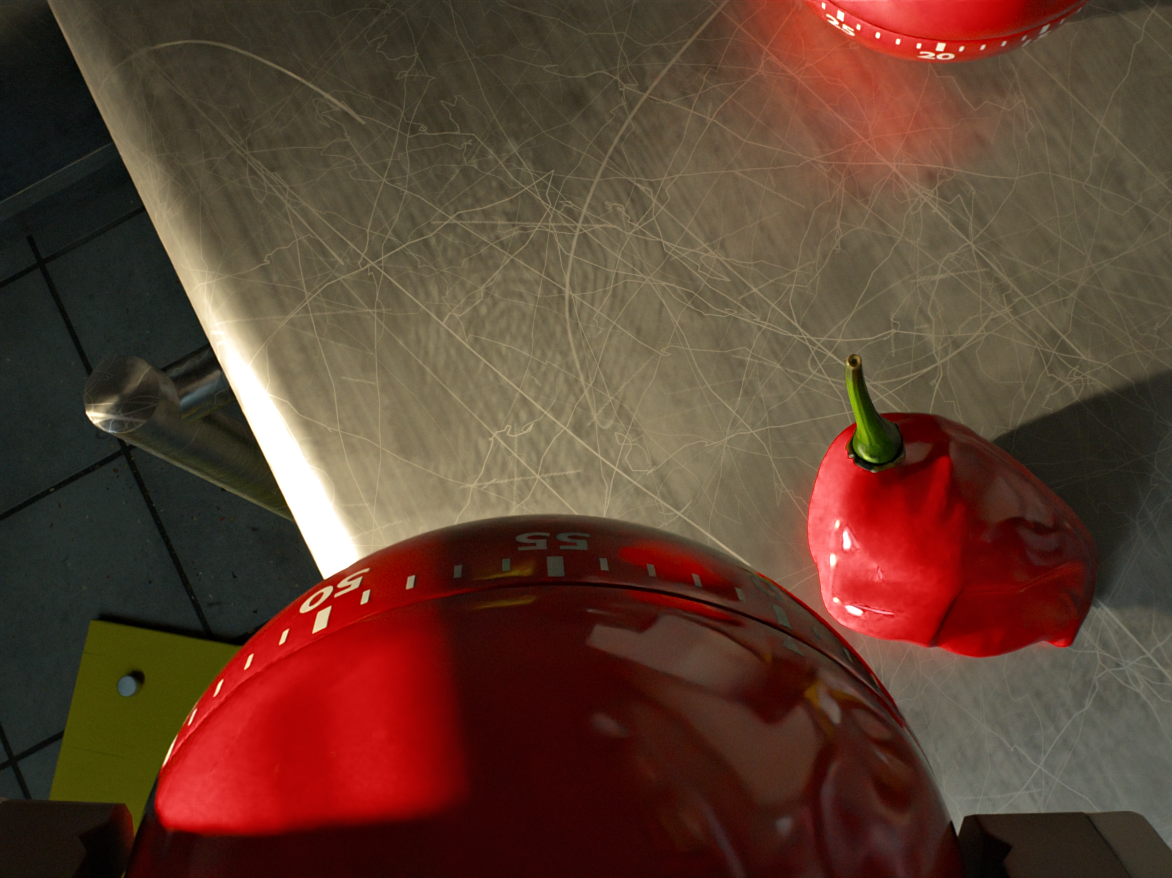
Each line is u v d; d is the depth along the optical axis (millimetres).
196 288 268
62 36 1097
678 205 259
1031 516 223
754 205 258
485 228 262
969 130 257
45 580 1190
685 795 89
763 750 92
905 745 104
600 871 86
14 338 1237
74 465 1209
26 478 1210
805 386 250
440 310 259
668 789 88
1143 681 235
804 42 264
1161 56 257
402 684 93
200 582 1178
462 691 91
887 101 260
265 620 1167
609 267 258
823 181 258
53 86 1088
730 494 248
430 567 103
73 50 285
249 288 264
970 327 250
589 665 92
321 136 268
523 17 270
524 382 255
